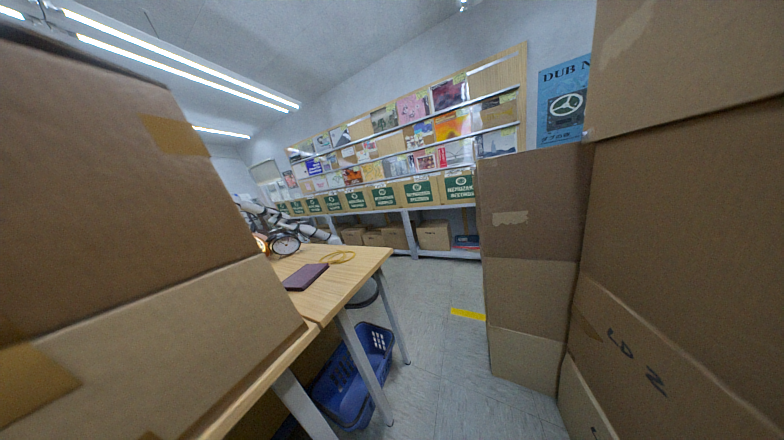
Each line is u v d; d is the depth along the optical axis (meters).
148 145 0.150
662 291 0.196
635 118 0.188
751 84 0.113
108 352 0.125
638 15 0.174
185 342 0.159
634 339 0.236
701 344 0.166
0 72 0.104
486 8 1.162
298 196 2.930
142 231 0.144
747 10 0.111
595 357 0.323
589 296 0.320
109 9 0.911
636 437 0.252
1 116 0.103
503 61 1.210
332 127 2.049
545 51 1.125
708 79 0.131
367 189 1.559
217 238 0.185
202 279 0.172
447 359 0.695
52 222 0.113
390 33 1.317
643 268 0.215
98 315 0.124
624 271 0.243
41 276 0.109
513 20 1.132
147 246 0.145
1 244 0.100
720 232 0.145
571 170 0.308
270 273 0.230
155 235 0.149
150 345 0.142
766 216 0.122
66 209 0.117
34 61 0.113
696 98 0.139
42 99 0.114
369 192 1.562
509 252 0.412
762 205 0.123
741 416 0.144
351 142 1.973
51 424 0.107
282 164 2.776
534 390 0.556
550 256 0.378
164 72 1.348
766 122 0.118
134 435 0.131
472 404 0.548
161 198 0.154
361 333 0.771
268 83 1.650
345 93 1.835
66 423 0.111
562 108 1.193
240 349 0.194
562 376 0.455
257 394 0.199
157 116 0.156
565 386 0.444
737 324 0.141
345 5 1.071
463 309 0.941
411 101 1.556
